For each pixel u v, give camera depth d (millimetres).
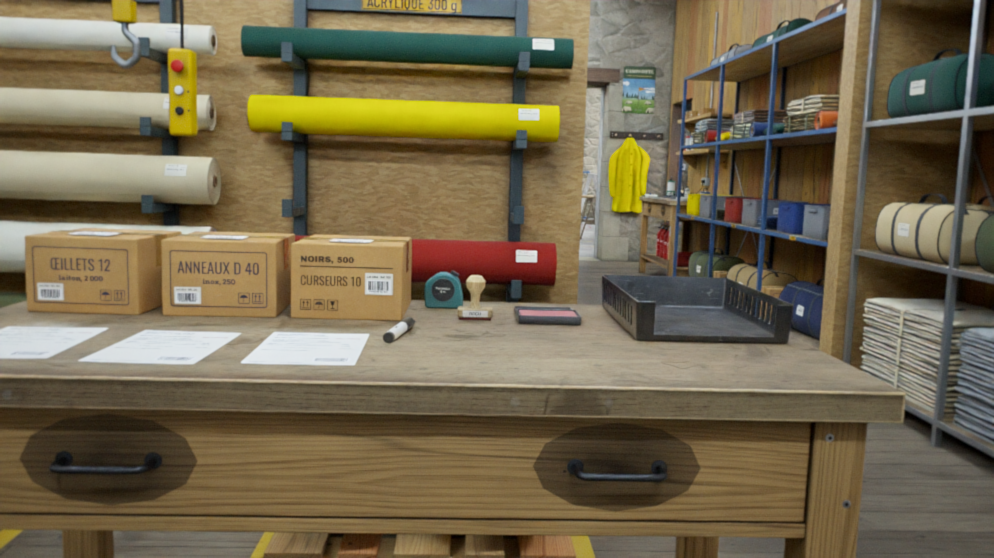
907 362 3908
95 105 3944
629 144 10787
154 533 2516
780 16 7106
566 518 1084
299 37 3971
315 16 4163
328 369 1072
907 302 4134
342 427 1055
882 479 3181
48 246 1389
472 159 4290
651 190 10981
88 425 1039
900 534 2684
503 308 1601
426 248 4079
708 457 1082
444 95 4242
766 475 1089
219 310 1415
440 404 1022
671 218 8364
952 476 3239
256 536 2518
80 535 1616
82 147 4192
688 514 1091
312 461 1058
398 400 1019
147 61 4153
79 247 1389
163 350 1148
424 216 4316
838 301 4478
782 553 2519
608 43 10712
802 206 5448
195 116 2544
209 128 4040
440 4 4155
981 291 4262
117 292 1398
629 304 1373
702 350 1268
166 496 1055
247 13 4146
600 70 10743
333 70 4201
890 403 1049
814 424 1084
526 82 4253
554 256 4099
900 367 4001
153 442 1046
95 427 1040
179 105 2507
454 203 4315
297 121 3993
